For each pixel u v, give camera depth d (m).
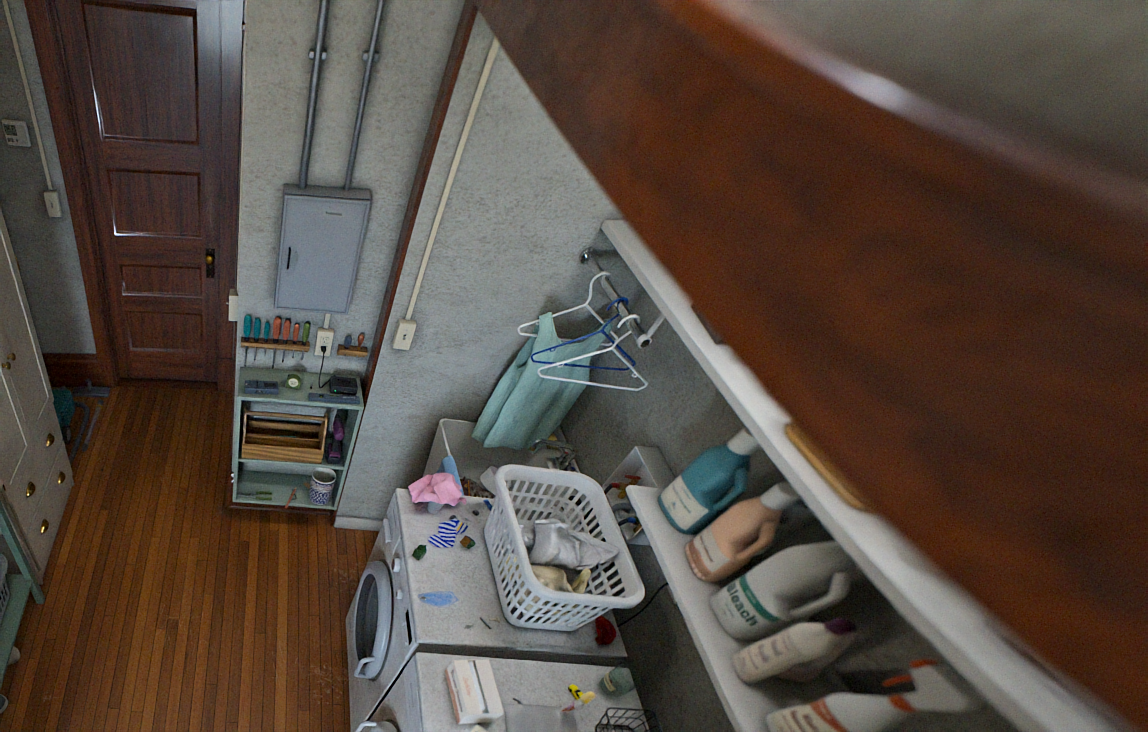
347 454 2.524
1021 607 0.342
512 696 1.546
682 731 1.573
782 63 0.513
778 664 1.090
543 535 1.614
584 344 1.835
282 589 2.920
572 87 0.852
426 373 2.229
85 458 3.410
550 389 2.007
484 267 1.822
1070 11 0.396
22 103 2.423
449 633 1.650
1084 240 0.338
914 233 0.414
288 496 2.876
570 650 1.632
